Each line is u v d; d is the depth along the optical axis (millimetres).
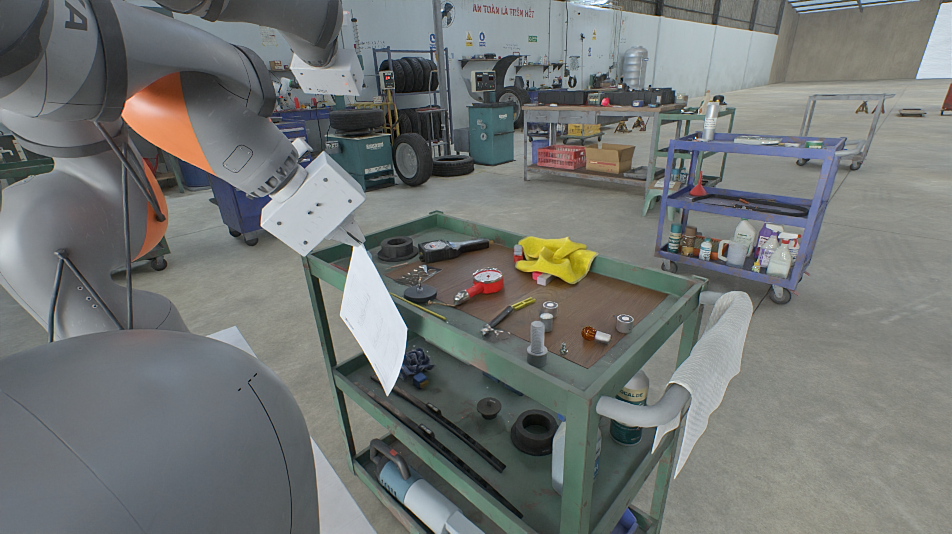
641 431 886
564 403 529
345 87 1009
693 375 520
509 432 934
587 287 848
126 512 159
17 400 164
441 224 1231
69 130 573
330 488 630
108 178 647
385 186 5177
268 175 586
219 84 511
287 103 6498
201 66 464
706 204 2307
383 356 840
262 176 583
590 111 4305
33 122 549
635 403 841
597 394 506
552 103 4859
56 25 345
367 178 5055
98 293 664
